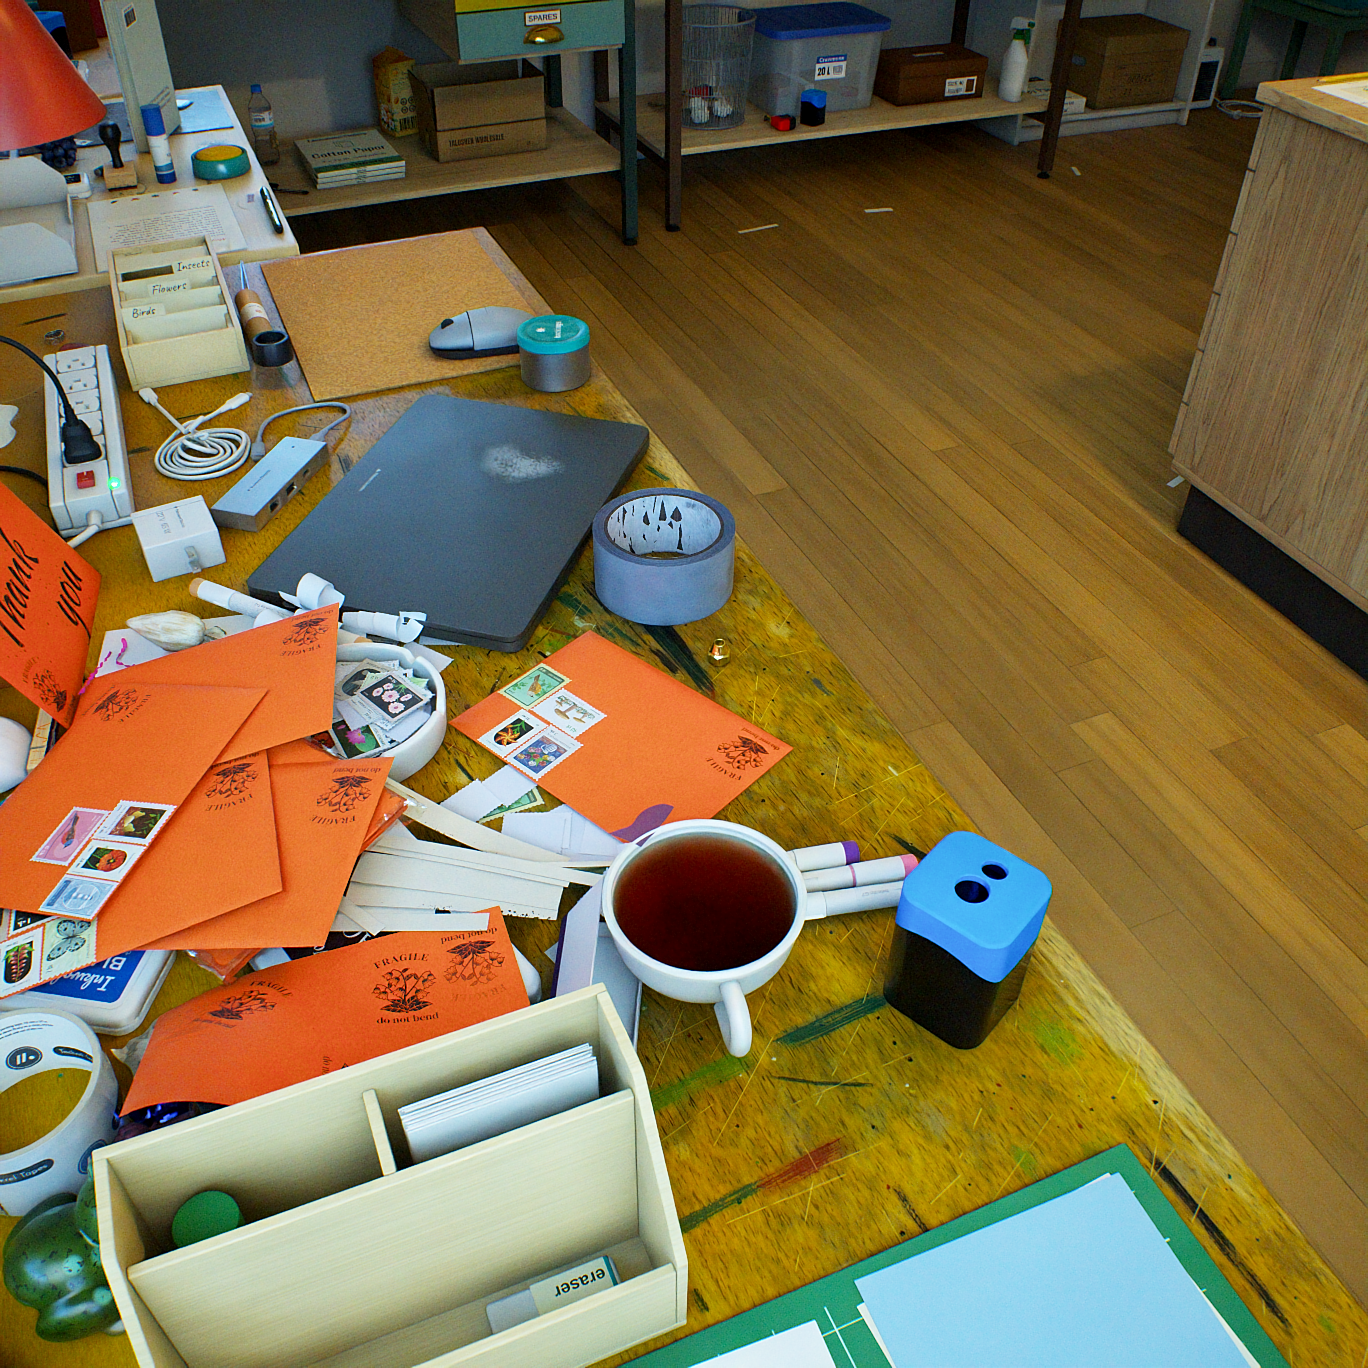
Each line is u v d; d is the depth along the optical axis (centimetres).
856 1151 58.9
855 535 232.7
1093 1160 58.1
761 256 336.4
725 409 269.9
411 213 361.3
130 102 167.9
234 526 99.1
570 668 85.8
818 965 67.2
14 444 109.9
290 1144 47.9
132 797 71.7
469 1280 51.5
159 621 85.1
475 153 333.0
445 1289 51.2
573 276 325.4
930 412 269.4
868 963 67.3
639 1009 64.4
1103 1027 64.1
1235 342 206.4
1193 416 219.9
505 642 86.7
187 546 93.3
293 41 339.6
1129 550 229.5
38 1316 52.5
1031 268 331.7
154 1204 46.9
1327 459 194.8
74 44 217.4
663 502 94.1
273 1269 45.1
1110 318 307.8
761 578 94.4
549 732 80.8
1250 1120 141.1
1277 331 197.6
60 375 112.9
